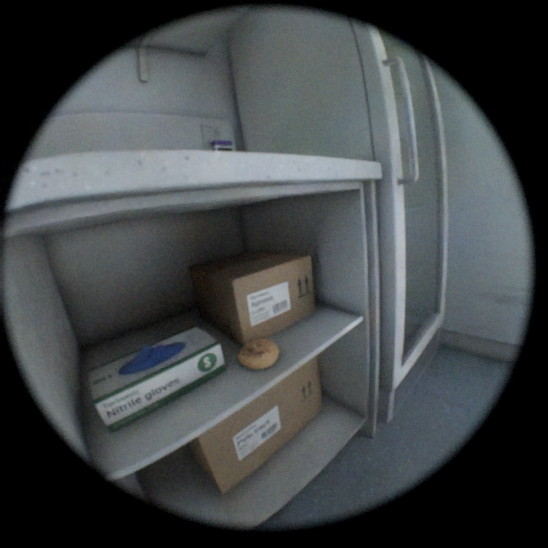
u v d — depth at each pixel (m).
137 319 0.757
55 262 0.597
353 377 0.723
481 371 0.909
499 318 0.918
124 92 0.661
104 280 0.685
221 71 0.859
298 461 0.611
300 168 0.361
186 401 0.411
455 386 0.877
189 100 0.799
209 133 0.821
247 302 0.550
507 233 0.828
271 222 0.833
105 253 0.680
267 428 0.614
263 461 0.619
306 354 0.506
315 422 0.738
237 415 0.544
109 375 0.398
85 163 0.191
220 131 0.847
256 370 0.477
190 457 0.658
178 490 0.548
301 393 0.696
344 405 0.786
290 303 0.635
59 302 0.568
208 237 0.892
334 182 0.485
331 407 0.788
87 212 0.229
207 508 0.494
